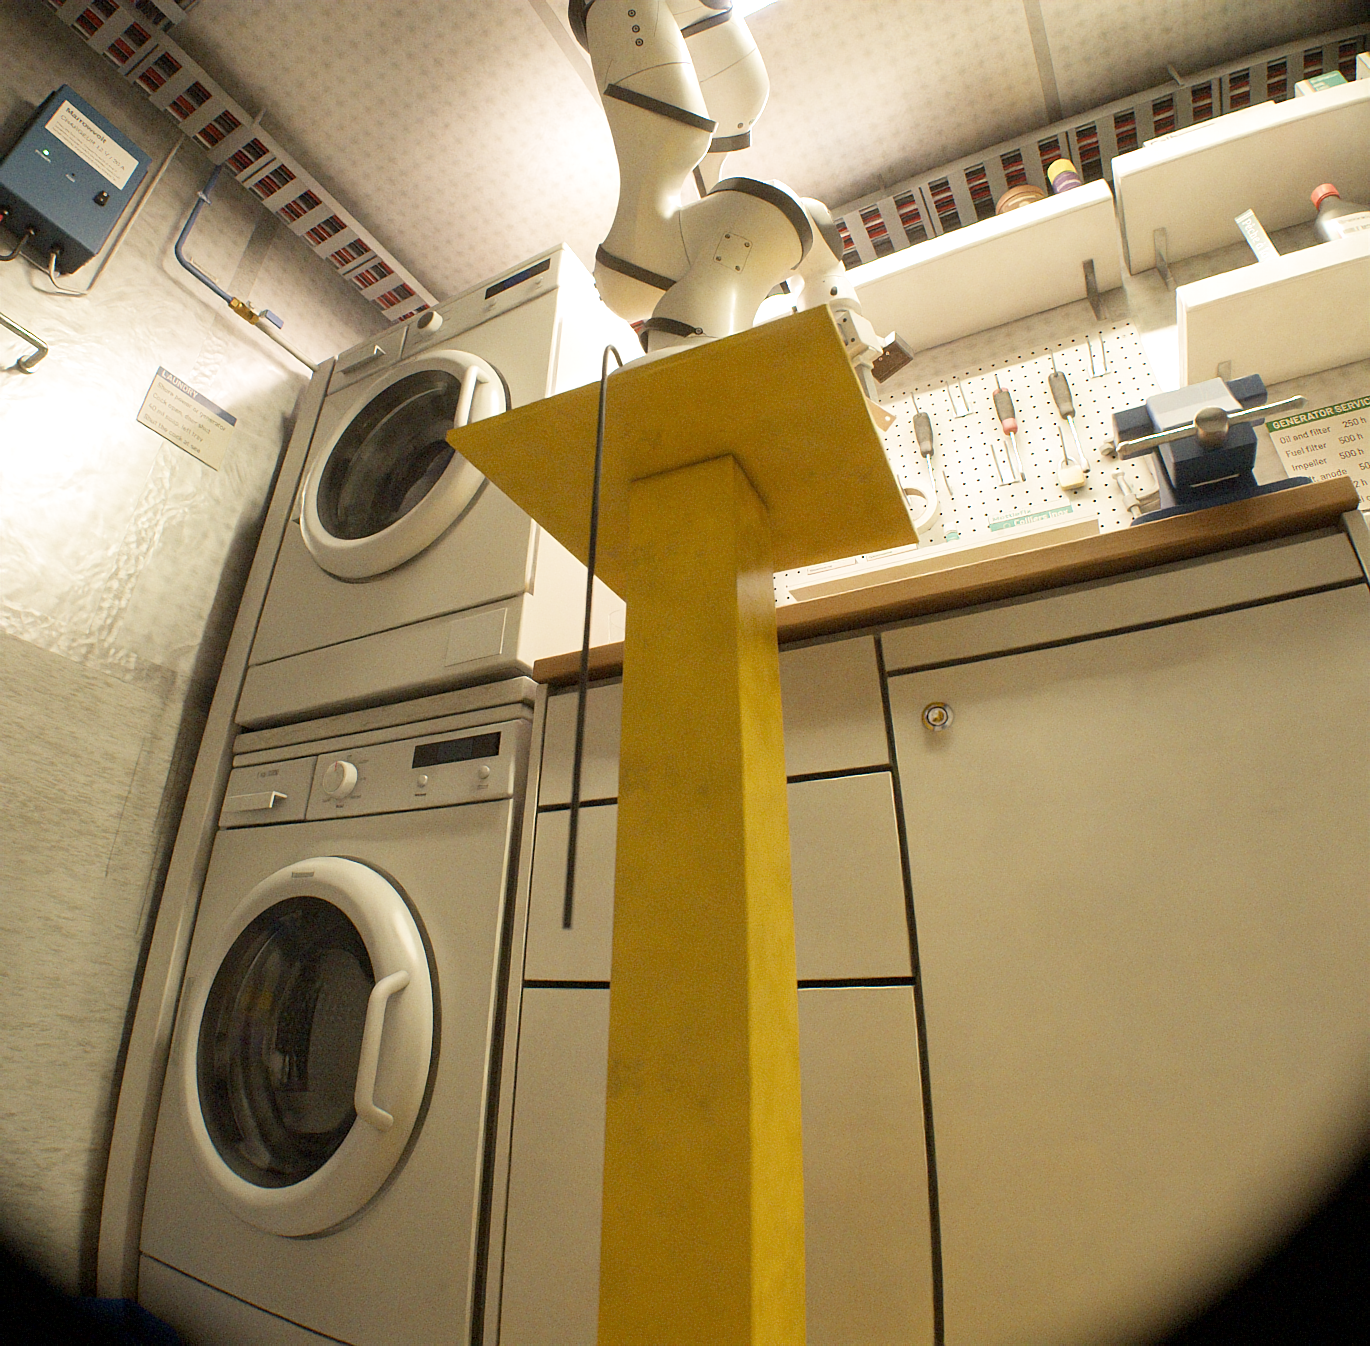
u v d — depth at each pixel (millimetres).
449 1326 716
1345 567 641
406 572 1265
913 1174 605
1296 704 619
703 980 509
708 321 804
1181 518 724
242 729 1457
